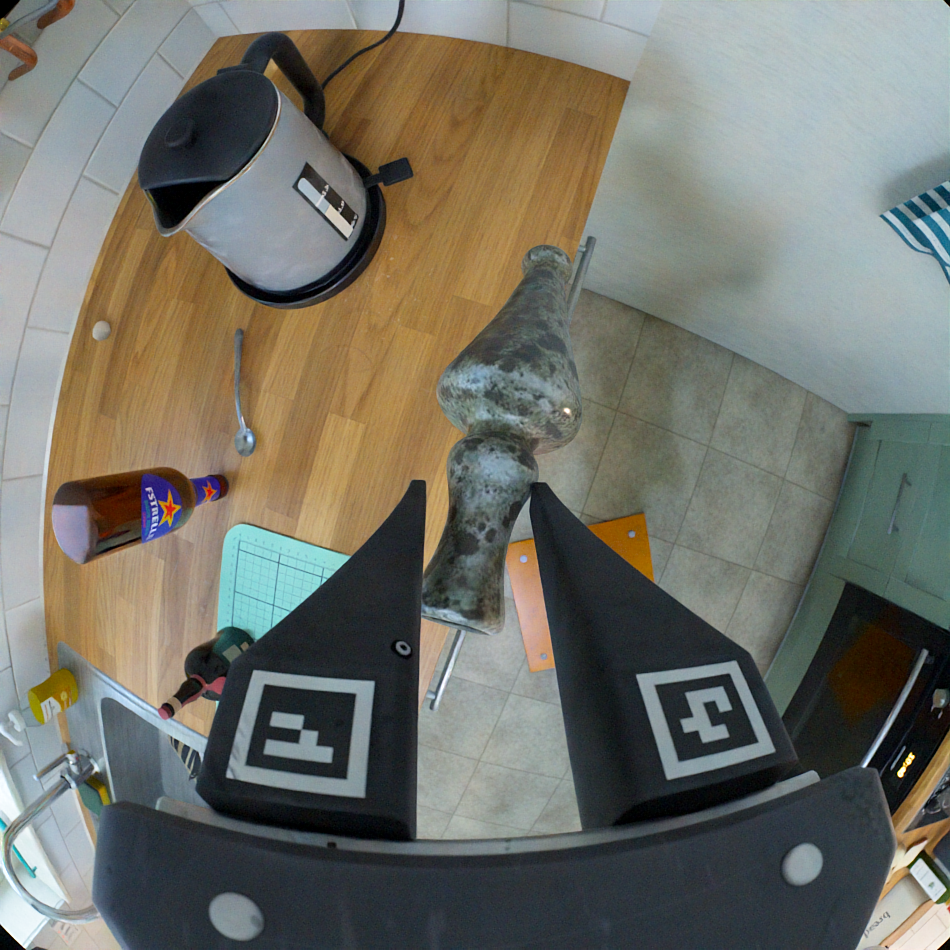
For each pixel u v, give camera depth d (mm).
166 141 211
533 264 158
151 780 676
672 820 53
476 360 126
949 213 258
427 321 456
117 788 556
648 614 78
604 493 1379
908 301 559
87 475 483
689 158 544
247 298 458
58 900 379
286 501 477
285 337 461
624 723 59
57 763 435
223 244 307
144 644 502
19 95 185
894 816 545
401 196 444
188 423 473
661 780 50
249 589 485
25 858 385
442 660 1441
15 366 379
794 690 1167
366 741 54
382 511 475
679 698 61
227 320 461
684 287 1030
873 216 433
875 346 791
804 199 497
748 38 272
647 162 600
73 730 529
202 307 460
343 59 425
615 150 600
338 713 57
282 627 71
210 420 471
